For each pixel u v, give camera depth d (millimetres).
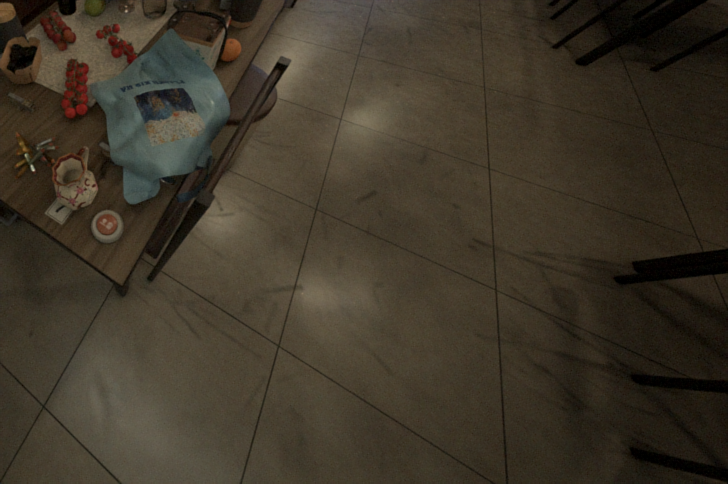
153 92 604
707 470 674
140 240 505
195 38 591
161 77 674
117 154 556
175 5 895
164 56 662
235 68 731
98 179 582
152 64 697
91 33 861
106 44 825
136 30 851
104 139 638
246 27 822
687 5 1249
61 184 458
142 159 534
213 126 572
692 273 857
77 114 687
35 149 592
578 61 1541
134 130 598
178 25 621
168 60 662
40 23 880
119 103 629
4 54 745
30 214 551
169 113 575
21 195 576
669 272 894
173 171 518
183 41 605
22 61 762
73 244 511
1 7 751
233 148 447
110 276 476
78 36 858
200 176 876
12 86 763
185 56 629
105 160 606
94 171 593
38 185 585
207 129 558
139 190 556
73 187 492
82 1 969
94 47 822
